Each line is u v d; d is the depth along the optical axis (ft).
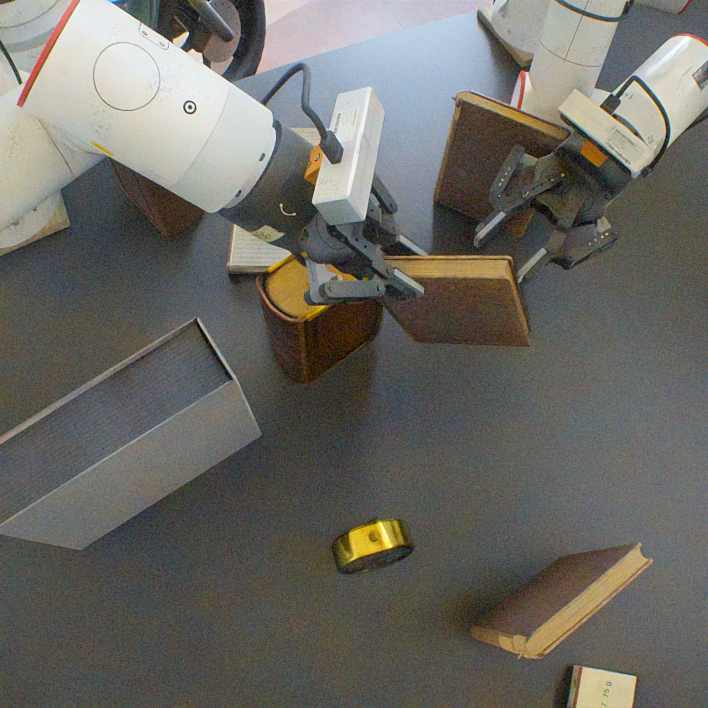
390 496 2.121
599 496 2.128
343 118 1.186
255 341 2.330
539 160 1.816
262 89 2.822
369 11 6.601
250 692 1.868
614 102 1.577
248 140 1.144
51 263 2.447
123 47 0.980
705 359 2.339
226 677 1.884
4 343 2.308
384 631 1.951
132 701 1.843
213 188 1.172
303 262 1.370
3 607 1.936
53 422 1.584
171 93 1.042
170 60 1.043
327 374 2.286
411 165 2.660
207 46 5.234
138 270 2.438
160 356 1.662
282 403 2.240
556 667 1.907
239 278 2.430
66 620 1.931
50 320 2.348
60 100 0.981
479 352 2.330
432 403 2.251
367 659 1.916
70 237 2.495
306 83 1.063
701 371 2.319
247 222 1.271
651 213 2.603
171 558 2.024
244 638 1.933
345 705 1.859
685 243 2.549
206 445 1.915
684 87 1.699
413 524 2.086
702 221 2.599
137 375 1.640
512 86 2.869
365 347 2.329
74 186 2.596
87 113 1.008
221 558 2.029
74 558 2.011
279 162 1.197
